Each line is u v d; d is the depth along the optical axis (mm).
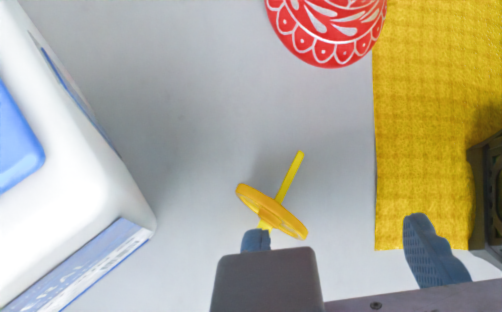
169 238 282
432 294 175
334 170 324
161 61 295
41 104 118
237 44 313
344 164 327
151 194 282
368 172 333
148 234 241
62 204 116
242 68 312
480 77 377
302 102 323
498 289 178
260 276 142
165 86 293
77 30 281
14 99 116
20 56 119
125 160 280
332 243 316
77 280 194
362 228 325
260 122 311
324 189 320
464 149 362
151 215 244
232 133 304
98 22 285
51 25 276
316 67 330
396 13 358
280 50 323
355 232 323
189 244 285
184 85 297
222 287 137
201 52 304
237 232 296
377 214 328
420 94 355
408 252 258
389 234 329
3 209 112
